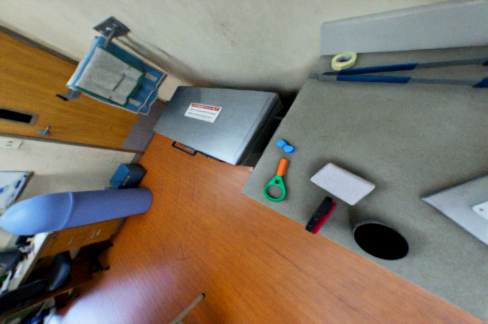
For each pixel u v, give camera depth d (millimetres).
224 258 1326
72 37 1006
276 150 430
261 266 1170
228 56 629
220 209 1477
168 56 814
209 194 1588
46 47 1325
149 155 2320
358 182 297
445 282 238
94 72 672
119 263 1970
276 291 1080
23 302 1456
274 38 457
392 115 327
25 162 1538
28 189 1640
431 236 257
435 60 317
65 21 806
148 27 613
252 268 1196
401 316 792
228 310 1196
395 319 799
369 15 310
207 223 1504
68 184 1882
